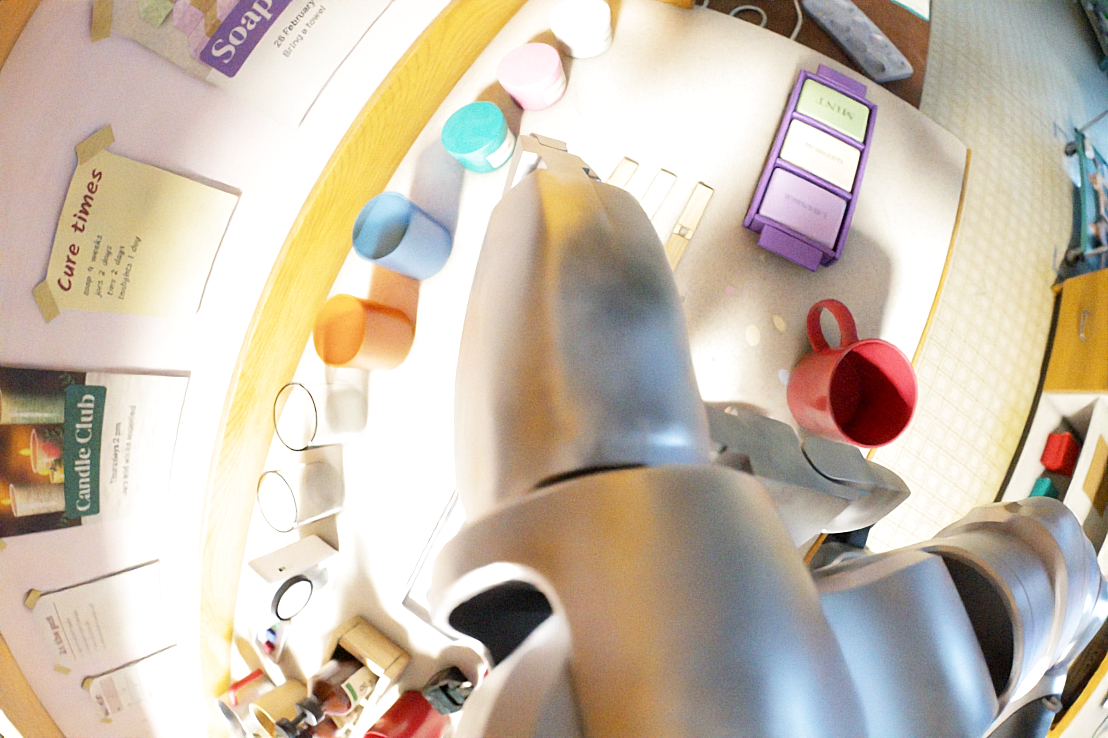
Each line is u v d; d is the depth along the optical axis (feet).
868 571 0.172
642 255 0.245
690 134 1.222
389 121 1.245
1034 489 2.747
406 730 1.105
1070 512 0.205
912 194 1.061
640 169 1.251
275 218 1.111
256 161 0.923
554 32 1.204
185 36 0.462
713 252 1.201
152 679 0.987
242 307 1.158
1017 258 3.204
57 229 0.403
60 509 0.561
